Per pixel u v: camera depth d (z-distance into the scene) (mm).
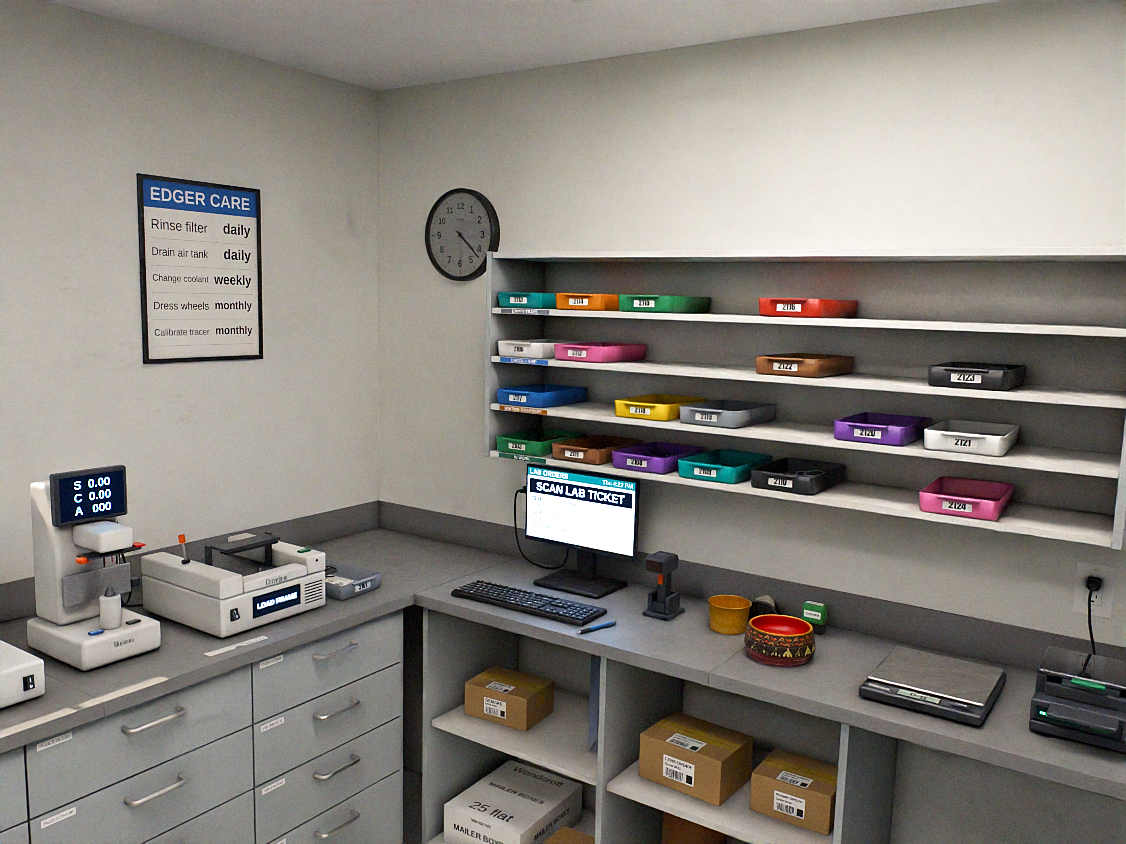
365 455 3371
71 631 2121
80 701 1934
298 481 3130
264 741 2320
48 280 2394
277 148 2931
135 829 2048
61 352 2439
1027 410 2182
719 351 2608
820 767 2353
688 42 2547
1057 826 2232
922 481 2332
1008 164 2163
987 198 2195
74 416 2484
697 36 2487
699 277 2620
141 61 2540
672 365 2521
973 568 2293
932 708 1958
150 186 2589
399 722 2724
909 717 1960
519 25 2429
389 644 2657
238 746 2256
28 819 1859
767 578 2593
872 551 2430
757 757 2605
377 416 3402
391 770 2716
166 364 2689
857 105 2342
